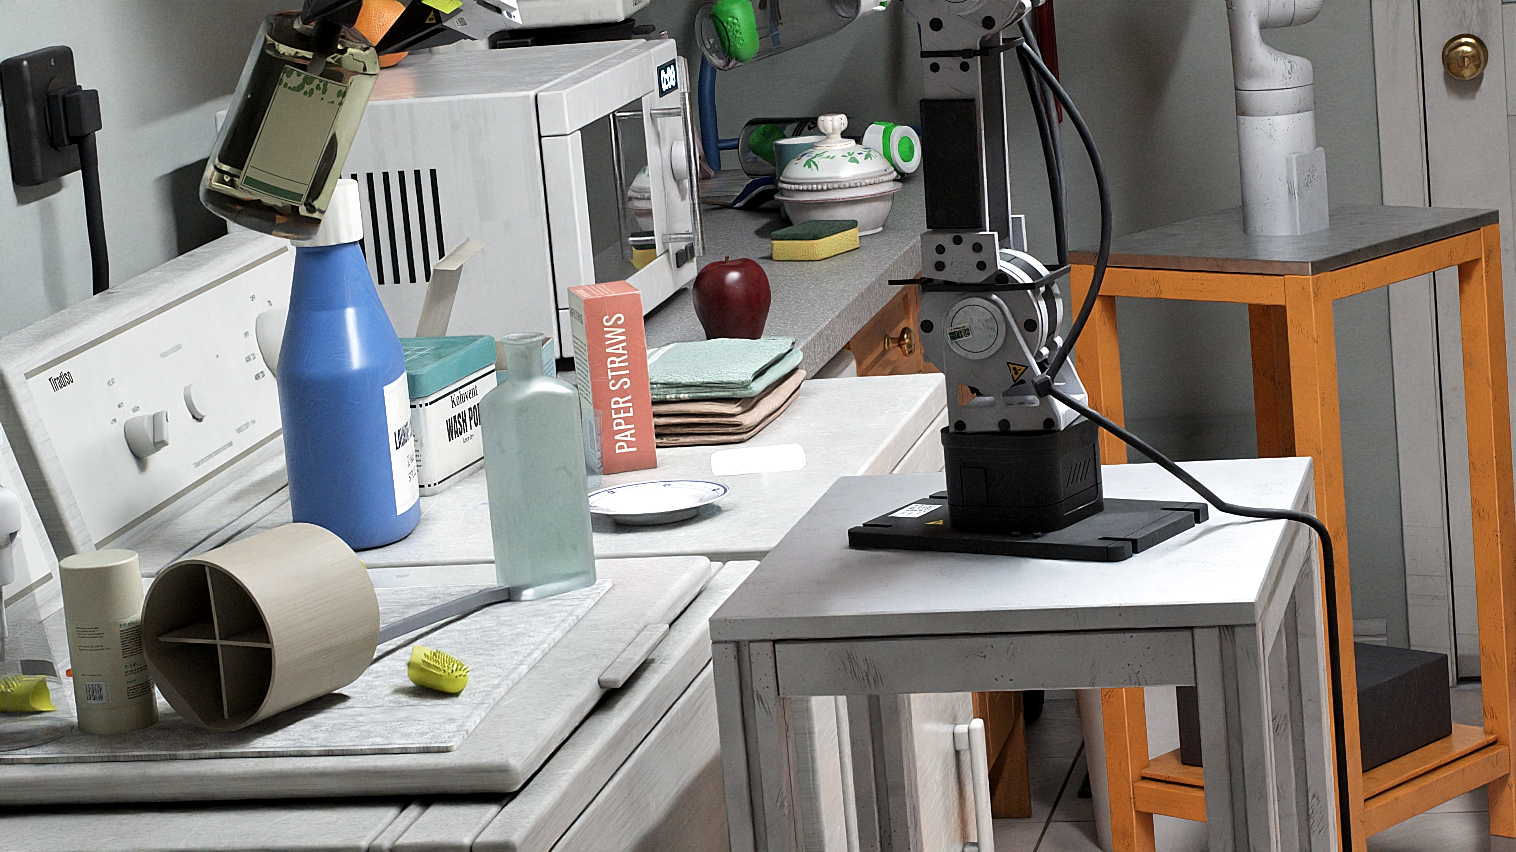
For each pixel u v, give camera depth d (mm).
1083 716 5124
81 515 3071
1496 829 4769
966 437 2569
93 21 3728
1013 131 5772
